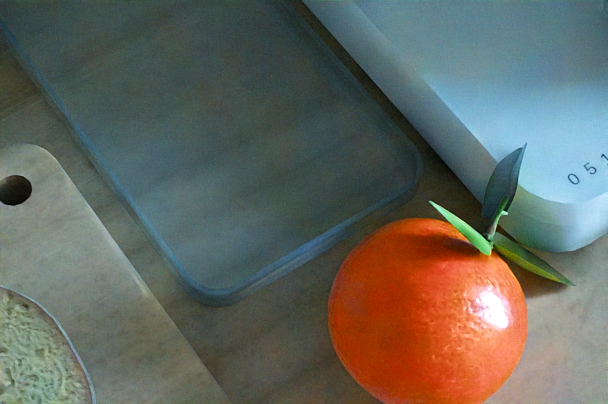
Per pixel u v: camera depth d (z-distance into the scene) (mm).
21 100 539
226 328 494
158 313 475
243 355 489
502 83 506
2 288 467
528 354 491
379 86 528
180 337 472
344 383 484
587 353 492
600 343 494
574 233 487
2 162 504
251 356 489
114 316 474
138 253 508
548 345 493
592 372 488
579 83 507
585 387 486
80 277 481
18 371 451
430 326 435
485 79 507
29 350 455
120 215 515
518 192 485
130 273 483
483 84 506
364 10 521
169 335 471
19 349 455
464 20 520
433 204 424
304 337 493
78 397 447
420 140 535
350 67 551
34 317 461
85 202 497
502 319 442
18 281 480
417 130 519
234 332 493
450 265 440
